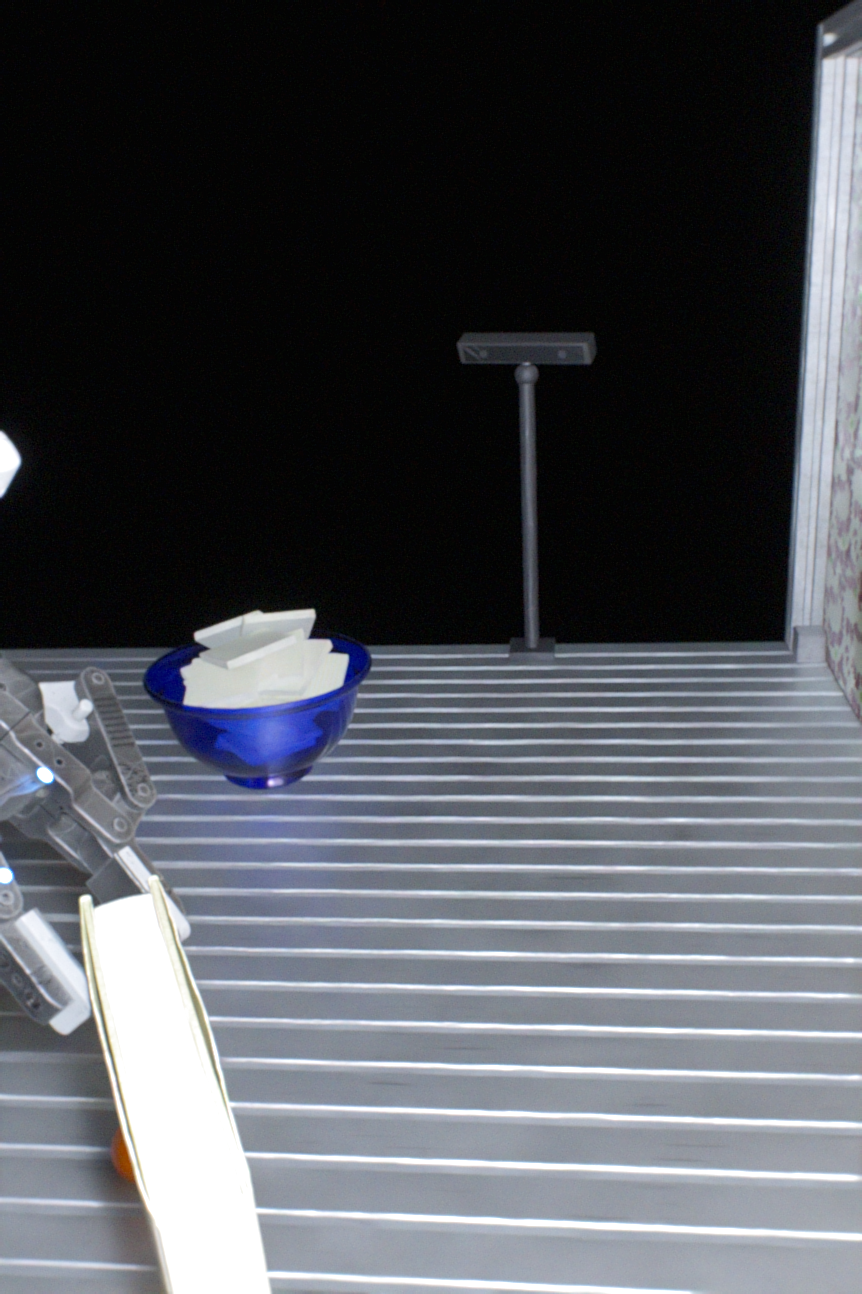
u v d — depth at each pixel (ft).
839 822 3.894
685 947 3.281
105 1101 2.827
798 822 3.908
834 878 3.569
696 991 3.100
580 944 3.318
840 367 4.869
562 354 4.889
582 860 3.734
